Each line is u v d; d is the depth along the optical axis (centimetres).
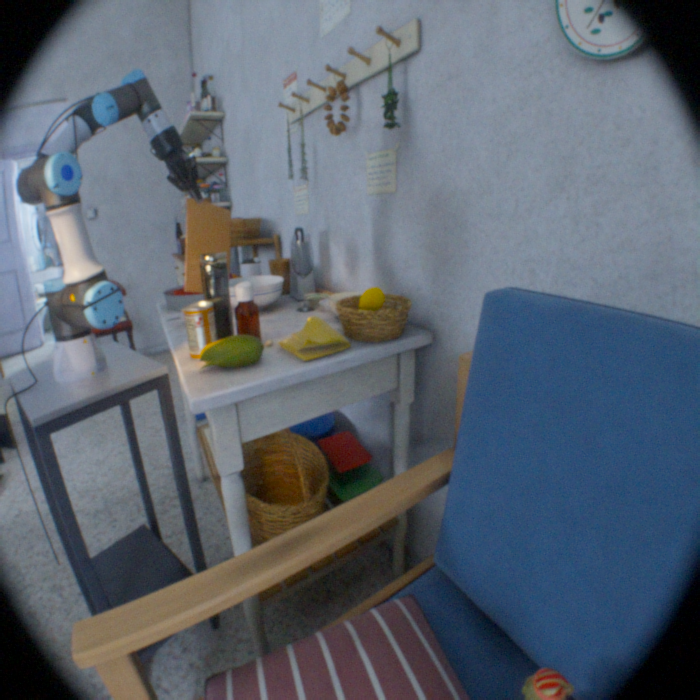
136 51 287.5
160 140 81.1
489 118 72.0
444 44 77.7
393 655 49.7
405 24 84.8
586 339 48.8
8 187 340.1
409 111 91.7
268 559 59.9
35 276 450.0
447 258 89.4
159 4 286.6
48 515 150.3
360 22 101.6
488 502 63.0
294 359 82.6
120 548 104.4
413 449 114.8
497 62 67.5
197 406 66.5
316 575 100.6
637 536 41.8
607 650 43.3
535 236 68.3
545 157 63.4
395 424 106.4
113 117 70.9
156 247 336.2
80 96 272.3
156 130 80.5
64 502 67.9
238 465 78.2
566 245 63.1
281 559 59.9
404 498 72.5
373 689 45.2
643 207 50.6
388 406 123.3
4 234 347.3
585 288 61.4
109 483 173.8
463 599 70.0
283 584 96.4
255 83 182.9
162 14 290.5
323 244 145.4
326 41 119.0
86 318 70.5
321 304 122.5
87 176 290.9
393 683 45.7
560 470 51.6
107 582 92.8
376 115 103.5
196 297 132.9
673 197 46.3
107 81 281.2
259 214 208.4
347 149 119.5
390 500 72.0
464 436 67.8
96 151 290.3
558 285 65.9
